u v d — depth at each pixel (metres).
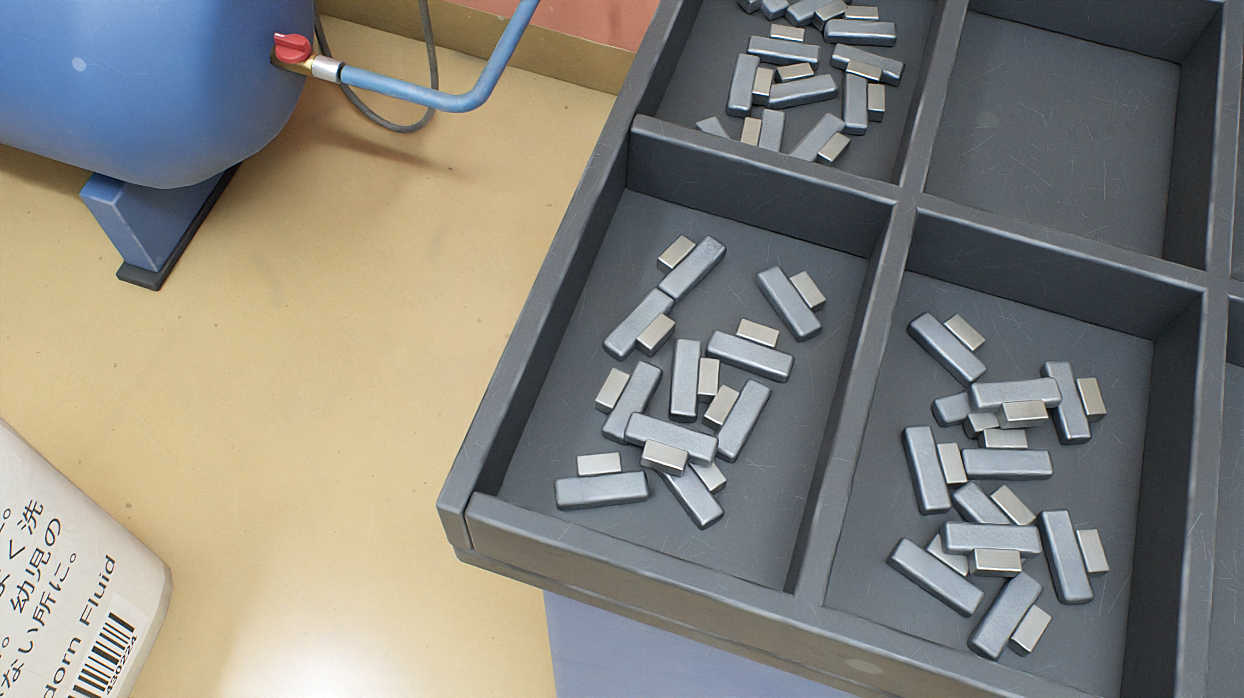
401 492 1.285
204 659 1.181
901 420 0.400
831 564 0.331
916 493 0.384
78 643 1.018
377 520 1.267
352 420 1.329
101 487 1.273
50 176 1.493
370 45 1.637
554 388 0.401
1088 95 0.485
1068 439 0.393
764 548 0.374
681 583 0.326
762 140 0.455
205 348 1.370
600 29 1.498
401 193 1.502
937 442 0.397
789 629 0.325
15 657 0.921
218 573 1.228
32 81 1.070
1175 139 0.470
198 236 1.453
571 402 0.399
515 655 1.196
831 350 0.414
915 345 0.417
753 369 0.404
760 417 0.399
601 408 0.393
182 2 1.062
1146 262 0.392
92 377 1.344
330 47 1.632
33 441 1.298
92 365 1.352
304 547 1.247
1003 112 0.478
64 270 1.419
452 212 1.490
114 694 1.121
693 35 0.493
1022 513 0.375
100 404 1.326
